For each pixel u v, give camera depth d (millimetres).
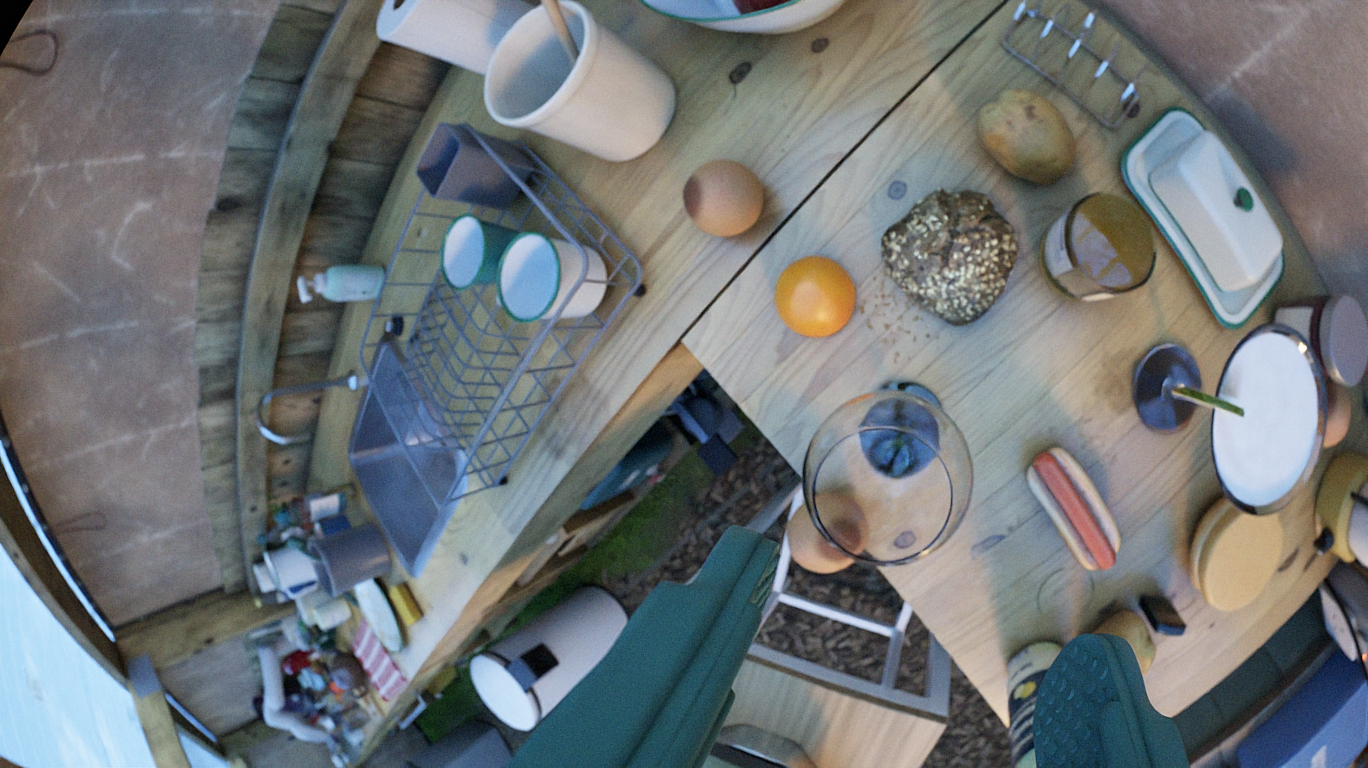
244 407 730
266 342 684
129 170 262
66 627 319
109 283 332
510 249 452
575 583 1929
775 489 1454
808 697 525
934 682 525
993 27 291
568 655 1513
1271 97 125
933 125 346
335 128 501
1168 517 306
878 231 392
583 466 650
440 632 874
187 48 221
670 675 57
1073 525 338
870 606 1384
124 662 608
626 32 452
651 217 487
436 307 676
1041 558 373
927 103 343
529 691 1326
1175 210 247
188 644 869
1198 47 173
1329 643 171
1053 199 314
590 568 1866
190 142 337
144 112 226
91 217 235
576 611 1684
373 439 941
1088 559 323
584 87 338
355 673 1203
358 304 803
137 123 226
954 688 1295
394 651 998
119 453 506
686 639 62
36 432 255
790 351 450
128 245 335
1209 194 199
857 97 369
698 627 65
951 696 1301
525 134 542
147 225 352
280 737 2164
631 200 493
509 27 415
